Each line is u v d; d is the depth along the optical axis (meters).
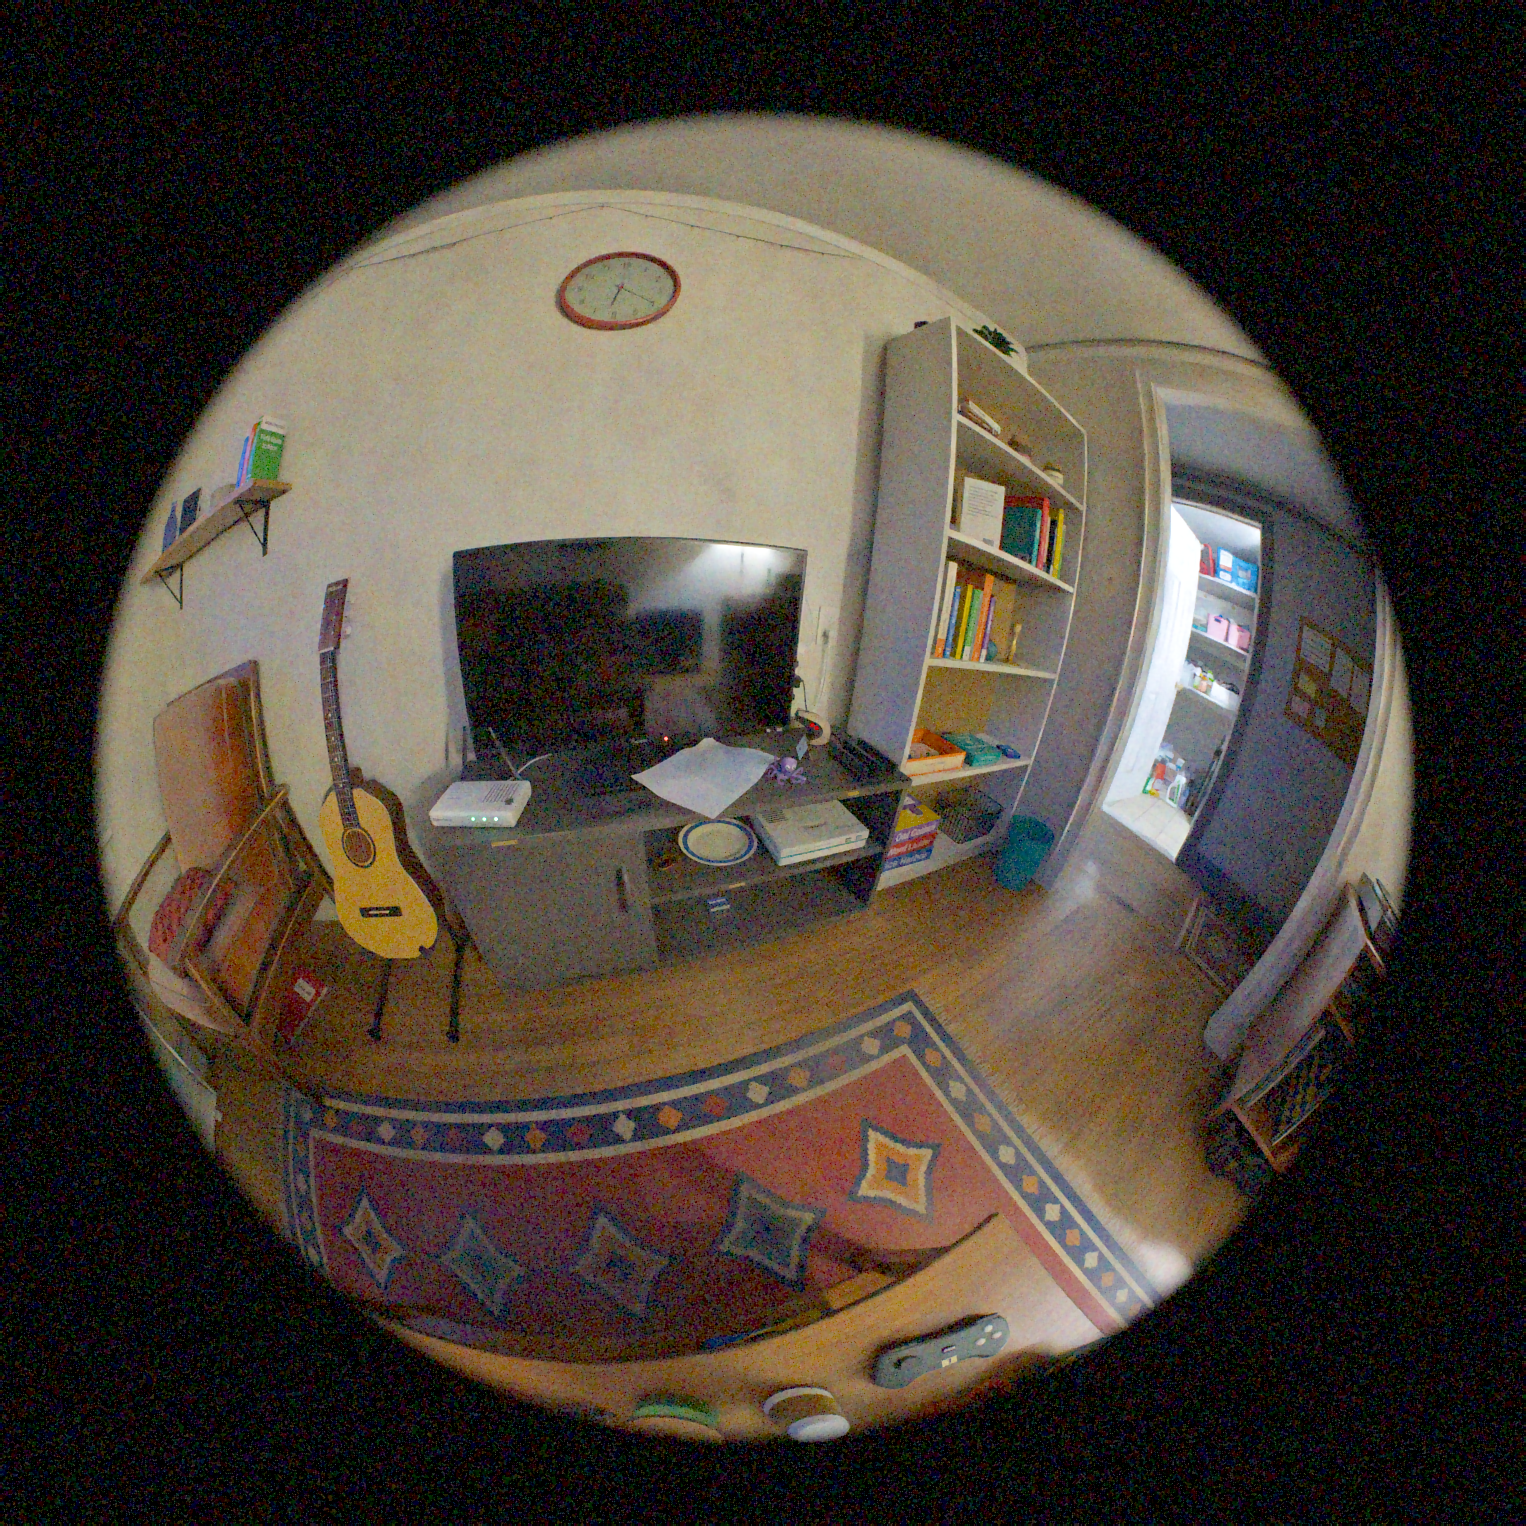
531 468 0.645
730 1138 0.618
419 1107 0.488
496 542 0.696
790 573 0.807
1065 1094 0.618
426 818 0.898
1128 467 0.691
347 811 0.606
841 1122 0.656
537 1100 0.616
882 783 0.930
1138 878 1.388
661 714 0.849
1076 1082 0.638
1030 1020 0.849
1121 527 0.823
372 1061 0.526
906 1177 0.522
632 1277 0.306
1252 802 0.975
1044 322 0.537
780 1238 0.418
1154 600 0.796
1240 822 1.052
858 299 0.601
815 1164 0.568
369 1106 0.418
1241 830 1.044
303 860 0.627
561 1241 0.342
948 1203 0.446
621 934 0.845
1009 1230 0.186
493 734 0.696
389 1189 0.266
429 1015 0.713
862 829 1.040
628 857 0.759
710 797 0.815
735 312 0.571
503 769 0.843
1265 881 0.849
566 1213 0.403
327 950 0.730
